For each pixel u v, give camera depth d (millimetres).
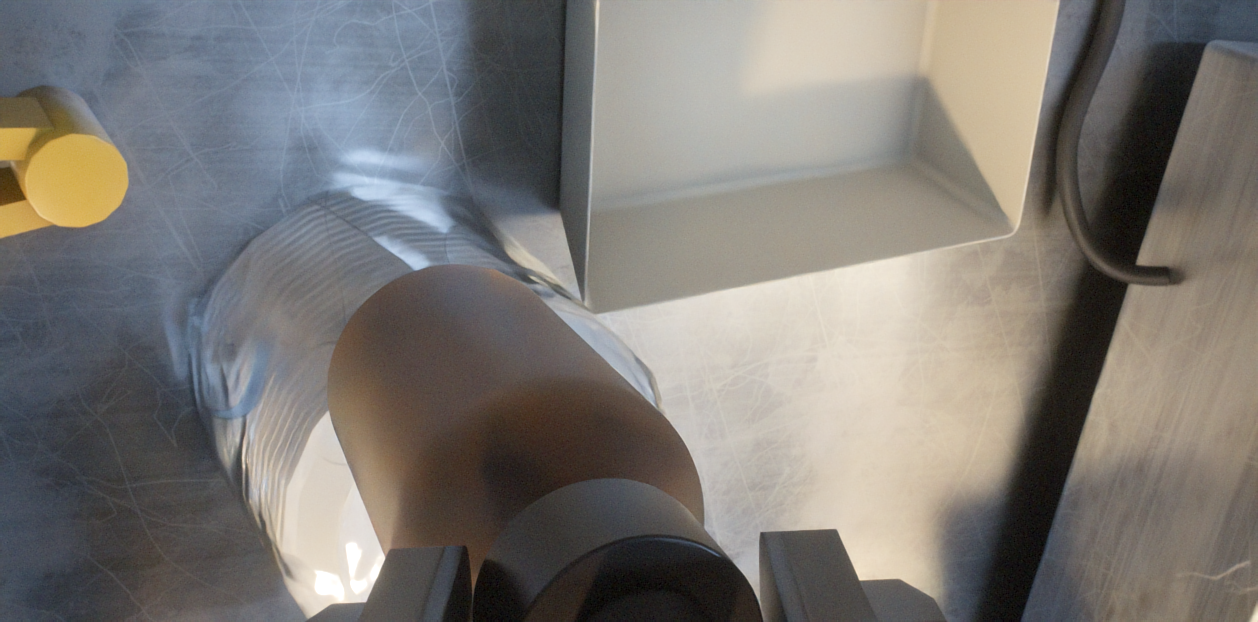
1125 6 509
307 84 384
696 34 432
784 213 456
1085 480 568
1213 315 516
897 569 573
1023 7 447
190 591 429
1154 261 536
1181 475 530
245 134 382
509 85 411
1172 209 529
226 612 438
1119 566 555
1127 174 544
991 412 561
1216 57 511
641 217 442
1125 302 549
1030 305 548
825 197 466
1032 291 545
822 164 474
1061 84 510
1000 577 605
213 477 417
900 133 484
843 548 130
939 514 571
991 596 607
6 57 347
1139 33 517
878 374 525
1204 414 521
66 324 380
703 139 448
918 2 466
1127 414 549
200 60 369
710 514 514
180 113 372
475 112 410
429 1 391
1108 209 546
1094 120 524
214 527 424
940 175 484
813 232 451
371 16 385
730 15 435
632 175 442
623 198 443
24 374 380
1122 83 523
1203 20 530
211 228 388
